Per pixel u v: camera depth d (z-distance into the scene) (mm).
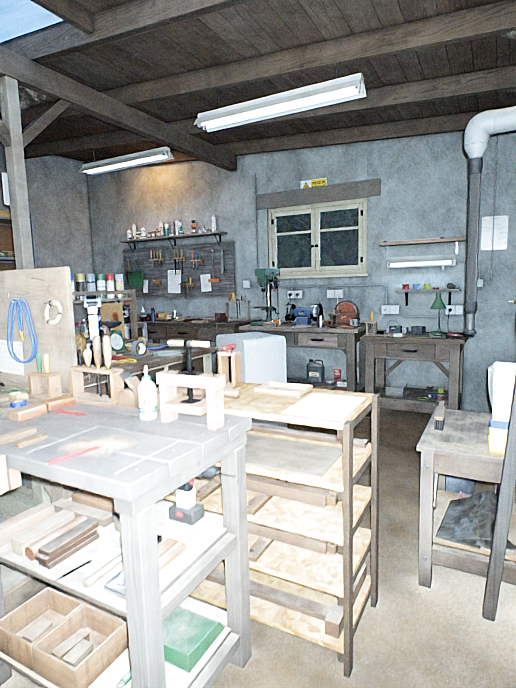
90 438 1278
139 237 5866
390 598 1807
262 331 4681
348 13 2509
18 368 1974
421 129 4146
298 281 4989
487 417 2143
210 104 3957
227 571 1473
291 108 3031
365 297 4654
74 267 6263
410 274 4412
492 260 4053
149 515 1050
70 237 6191
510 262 3993
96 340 1654
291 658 1530
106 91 3707
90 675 1289
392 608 1752
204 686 1305
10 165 2835
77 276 3313
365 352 4181
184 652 1394
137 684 1092
